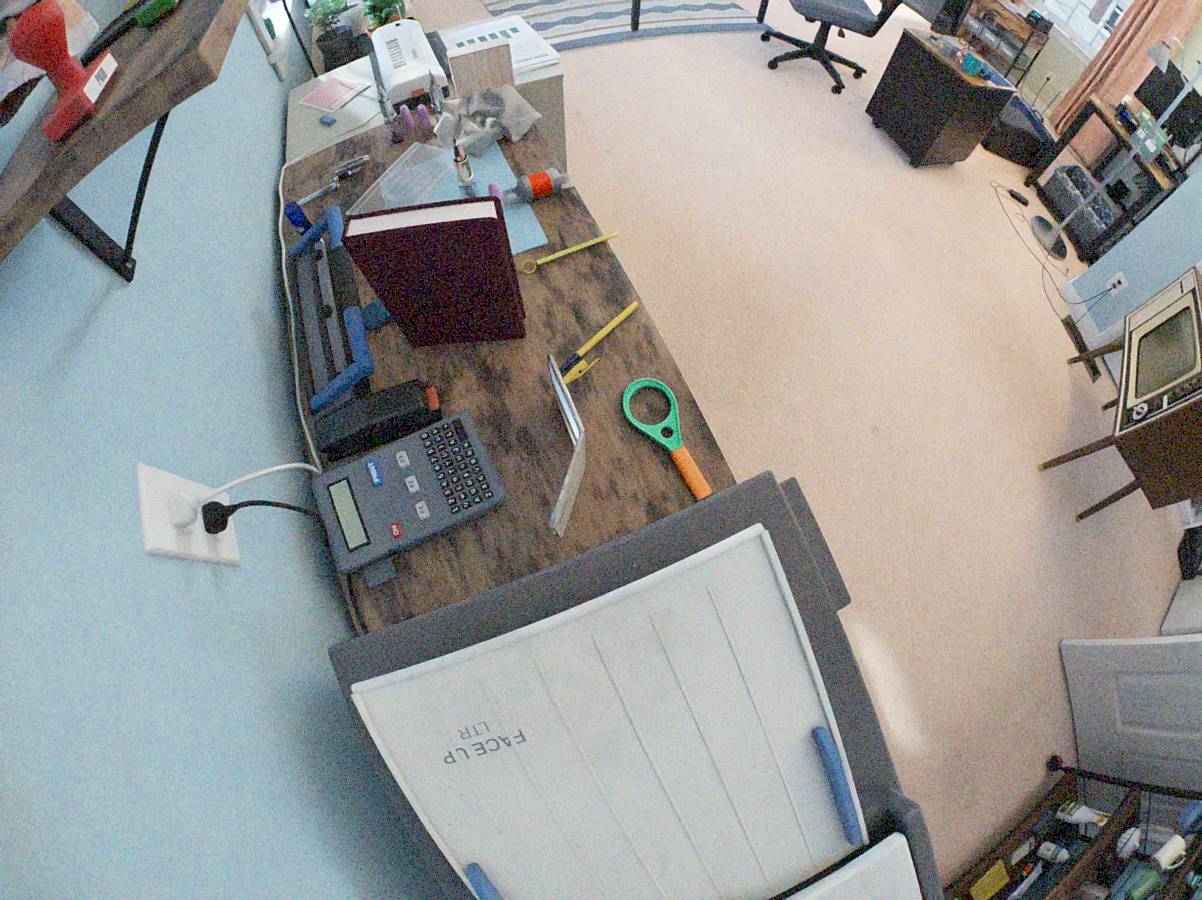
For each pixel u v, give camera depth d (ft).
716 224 5.057
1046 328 4.789
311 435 1.762
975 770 3.159
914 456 4.233
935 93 4.333
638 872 0.712
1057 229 5.079
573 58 6.196
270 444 1.570
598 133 5.544
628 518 1.672
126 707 0.516
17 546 0.401
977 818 2.945
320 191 2.138
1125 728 2.282
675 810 0.742
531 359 1.856
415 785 0.725
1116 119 3.413
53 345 0.591
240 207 1.765
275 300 1.987
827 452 4.250
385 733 0.742
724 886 0.709
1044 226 5.318
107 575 0.618
